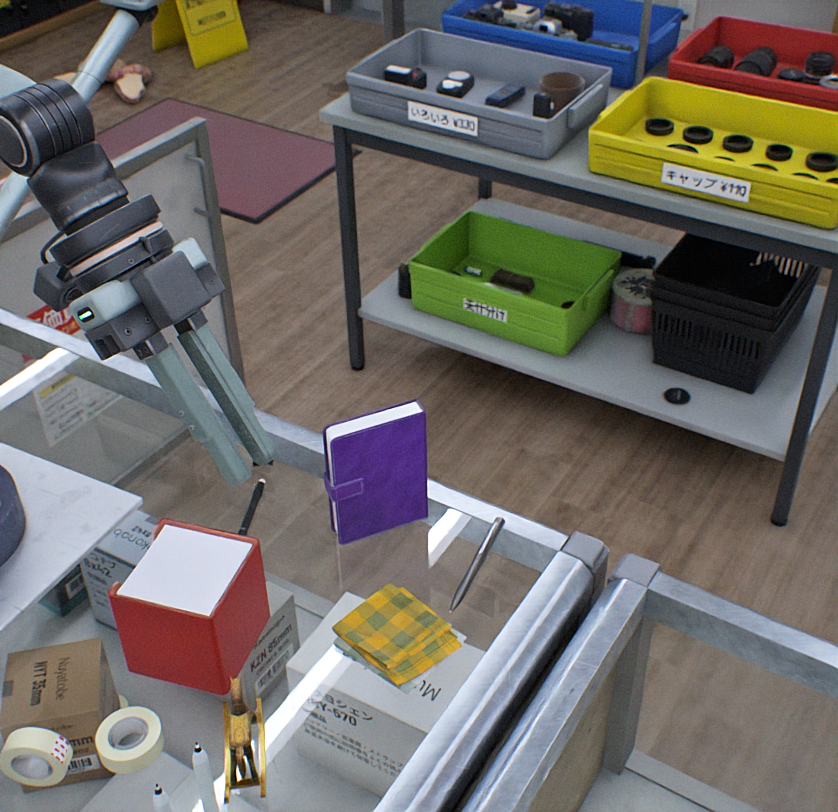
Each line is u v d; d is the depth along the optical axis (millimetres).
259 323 3160
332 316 3182
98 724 1291
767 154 2290
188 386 705
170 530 1074
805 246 2117
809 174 2228
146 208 678
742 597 2347
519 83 2588
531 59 2541
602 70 2465
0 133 659
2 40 4709
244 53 4699
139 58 4664
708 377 2601
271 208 3662
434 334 2772
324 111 2526
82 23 4970
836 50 2581
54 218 678
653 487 2610
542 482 2628
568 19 2772
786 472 2415
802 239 2083
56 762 958
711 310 2479
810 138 2303
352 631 1089
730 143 2346
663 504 2565
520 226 2905
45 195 670
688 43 2557
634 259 2959
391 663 1064
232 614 1026
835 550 2449
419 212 3641
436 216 3619
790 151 2284
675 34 2675
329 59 4640
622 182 2243
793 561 2425
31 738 954
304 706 1297
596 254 2826
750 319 2439
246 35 4854
